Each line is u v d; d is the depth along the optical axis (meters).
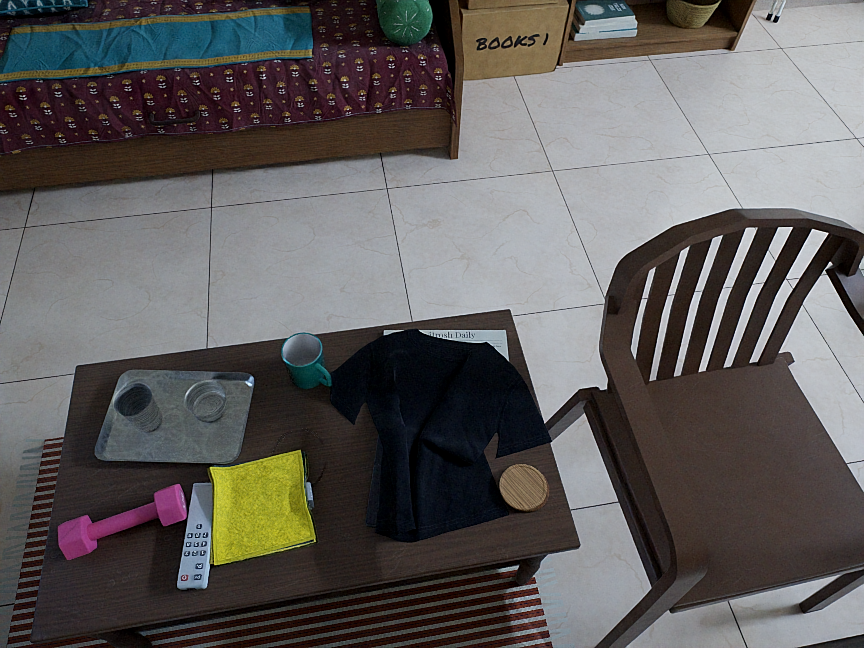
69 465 1.227
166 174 2.293
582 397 1.332
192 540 1.127
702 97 2.604
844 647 0.829
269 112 2.057
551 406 1.787
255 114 2.059
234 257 2.077
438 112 2.204
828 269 1.182
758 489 1.214
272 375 1.347
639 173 2.338
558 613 1.478
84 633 1.063
